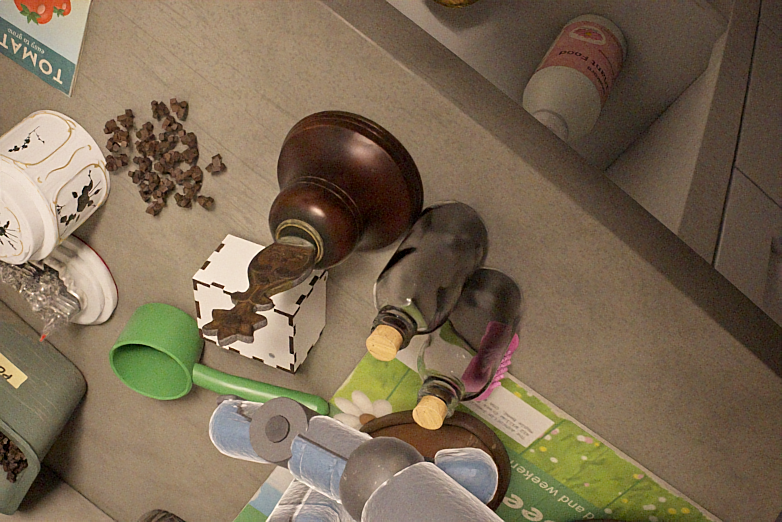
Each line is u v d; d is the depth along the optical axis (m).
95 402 0.771
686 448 0.539
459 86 0.483
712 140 0.650
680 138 0.749
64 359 0.741
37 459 0.679
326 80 0.493
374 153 0.491
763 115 0.725
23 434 0.680
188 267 0.622
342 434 0.238
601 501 0.588
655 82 0.855
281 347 0.560
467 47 0.914
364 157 0.491
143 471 0.804
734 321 0.490
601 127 0.905
